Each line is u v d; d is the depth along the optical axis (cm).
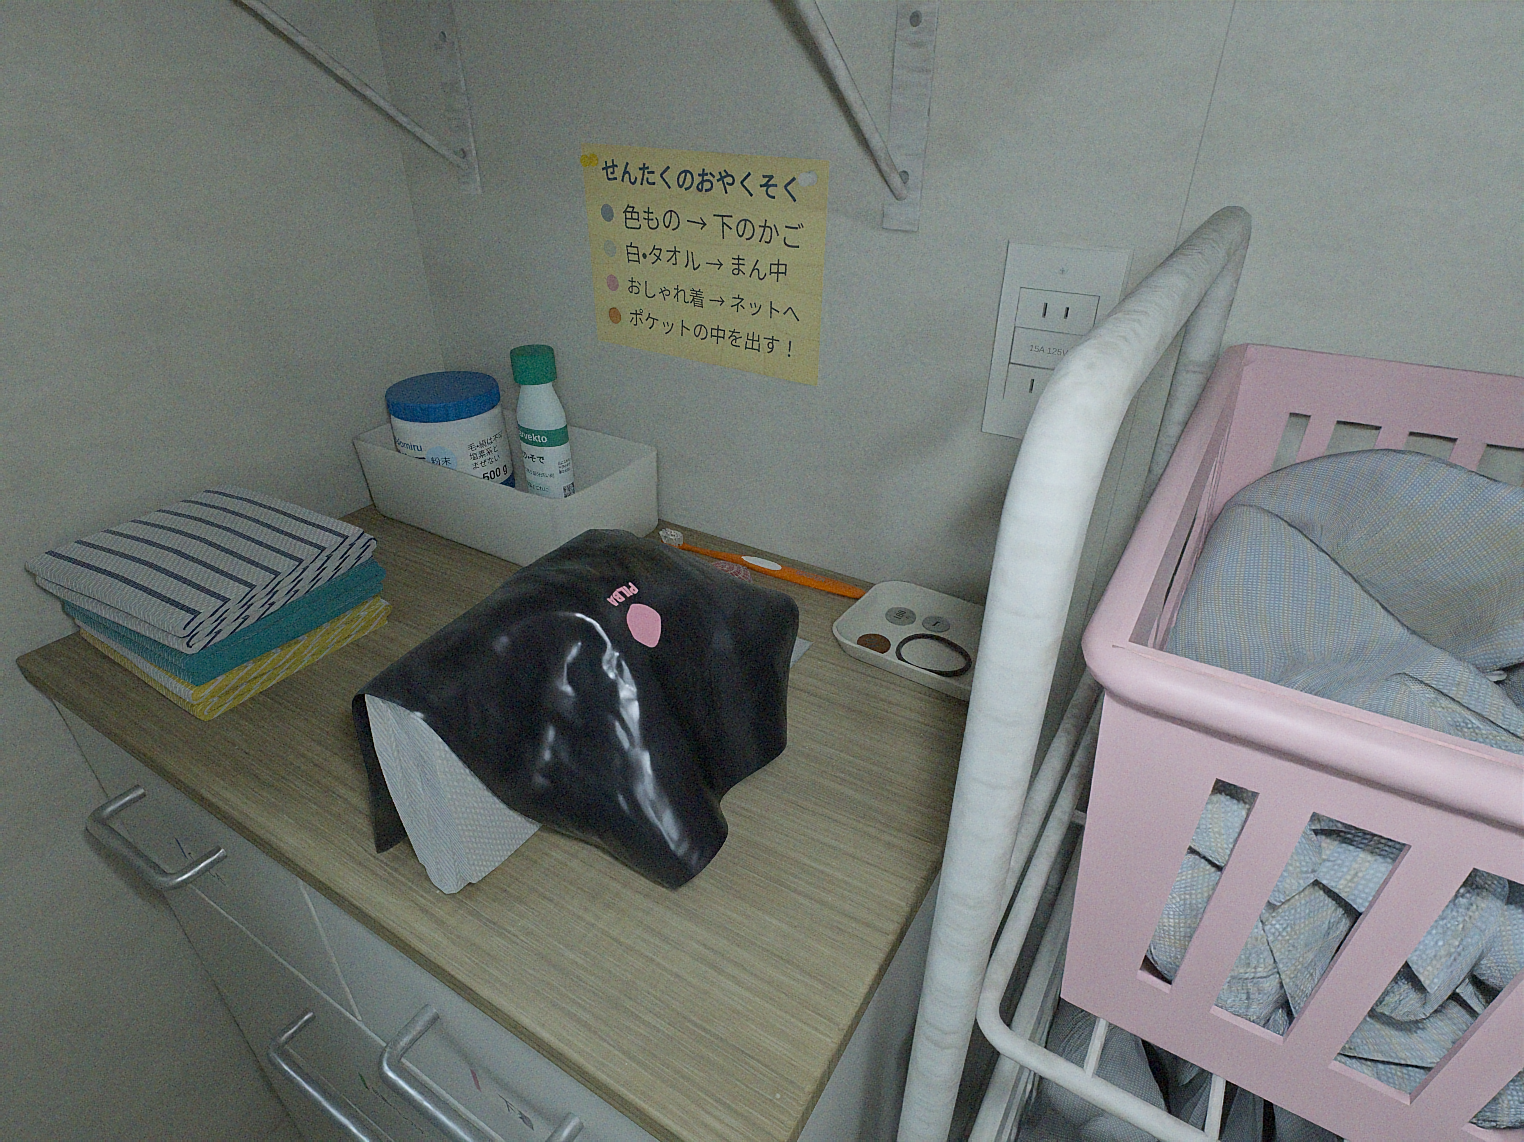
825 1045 34.0
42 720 60.7
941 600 60.5
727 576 46.4
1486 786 16.1
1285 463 46.6
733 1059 33.5
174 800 53.0
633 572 41.6
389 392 70.4
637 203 61.6
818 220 54.7
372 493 74.1
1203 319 43.6
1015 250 48.5
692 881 41.0
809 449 63.3
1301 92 39.3
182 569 52.6
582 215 64.9
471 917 39.3
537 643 37.5
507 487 63.0
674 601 42.0
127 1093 74.4
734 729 44.0
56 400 56.3
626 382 70.2
